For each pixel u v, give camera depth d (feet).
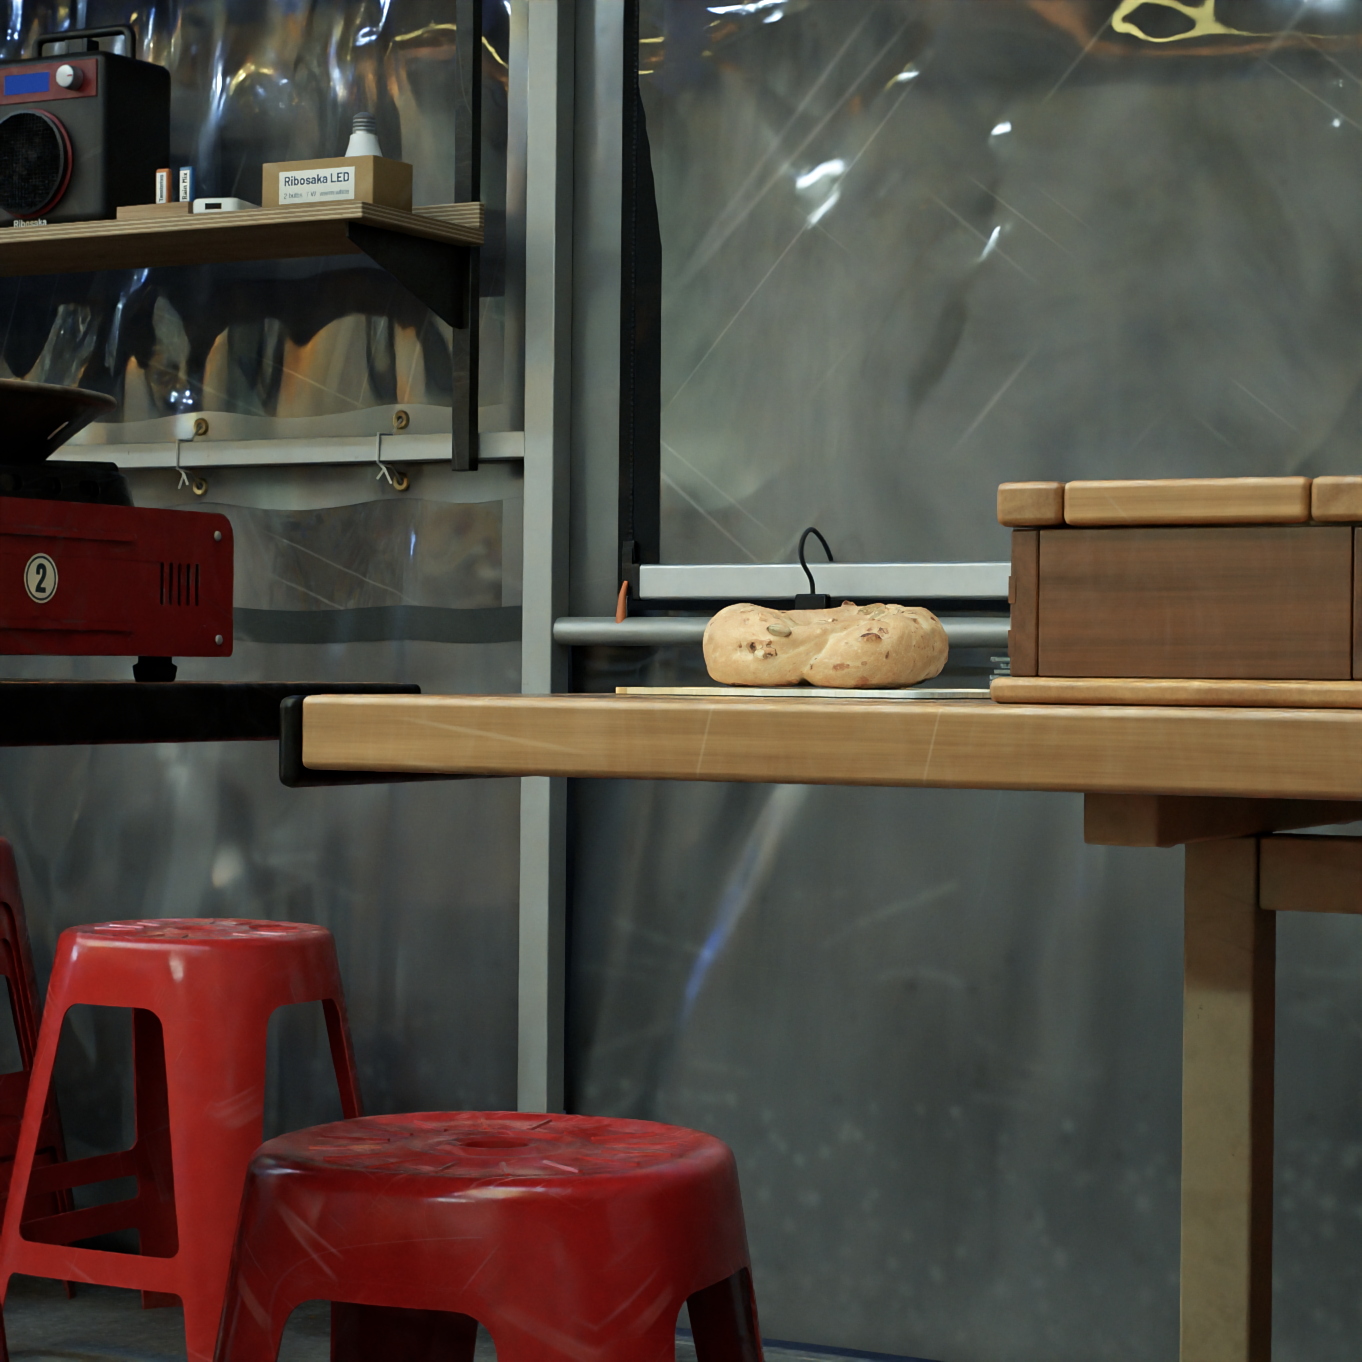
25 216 11.781
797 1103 11.278
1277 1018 10.417
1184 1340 3.460
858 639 3.682
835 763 2.985
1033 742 2.887
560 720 3.131
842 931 11.198
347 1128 6.477
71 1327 11.592
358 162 11.156
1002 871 10.913
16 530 4.919
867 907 11.156
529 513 11.539
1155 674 2.989
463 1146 6.203
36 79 11.770
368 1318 6.734
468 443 11.588
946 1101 11.012
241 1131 10.716
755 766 3.026
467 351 11.590
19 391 4.968
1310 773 2.761
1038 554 3.045
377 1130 6.449
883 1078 11.129
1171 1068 10.587
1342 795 2.749
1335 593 2.911
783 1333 11.310
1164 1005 10.596
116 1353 11.163
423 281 11.368
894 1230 11.103
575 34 11.600
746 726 3.031
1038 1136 10.831
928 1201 11.040
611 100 11.526
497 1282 5.758
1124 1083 10.665
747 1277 6.290
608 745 3.105
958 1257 10.977
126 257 11.999
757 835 11.412
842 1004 11.198
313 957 11.080
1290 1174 10.389
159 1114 11.830
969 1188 10.962
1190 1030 3.458
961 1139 10.979
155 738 5.049
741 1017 11.385
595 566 11.552
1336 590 2.910
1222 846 3.441
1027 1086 10.867
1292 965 10.394
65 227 11.493
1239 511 2.942
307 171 11.261
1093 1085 10.721
